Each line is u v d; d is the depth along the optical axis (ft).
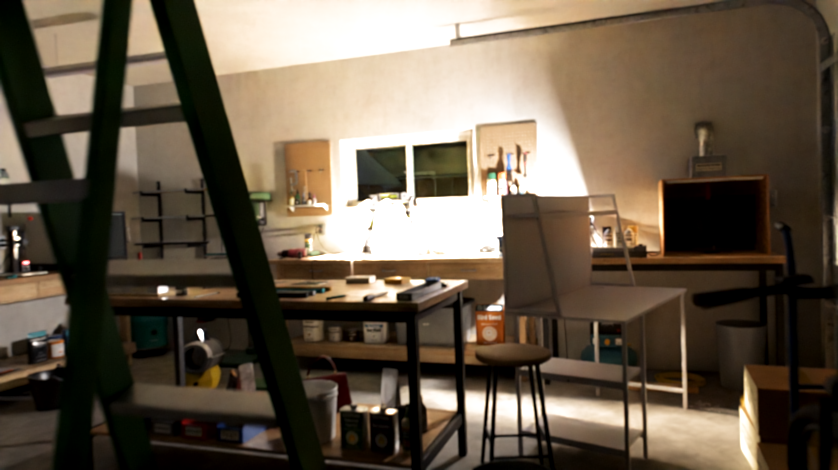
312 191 17.910
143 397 4.309
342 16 13.809
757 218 13.601
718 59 14.299
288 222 18.315
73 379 2.479
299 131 18.066
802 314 13.941
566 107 15.486
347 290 9.353
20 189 2.784
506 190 15.794
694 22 14.436
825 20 12.987
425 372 15.473
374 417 8.491
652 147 14.850
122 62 2.827
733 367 13.074
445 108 16.546
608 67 15.113
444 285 9.309
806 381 8.913
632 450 10.076
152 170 19.927
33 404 14.010
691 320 14.717
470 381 14.502
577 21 13.704
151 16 13.367
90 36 14.632
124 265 3.994
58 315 17.268
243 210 3.552
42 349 15.070
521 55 15.810
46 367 14.766
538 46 15.657
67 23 13.645
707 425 11.092
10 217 16.021
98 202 2.642
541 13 14.125
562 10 13.971
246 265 3.540
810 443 8.505
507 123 16.001
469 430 11.260
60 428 2.454
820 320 13.829
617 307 10.119
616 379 9.144
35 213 15.932
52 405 13.439
